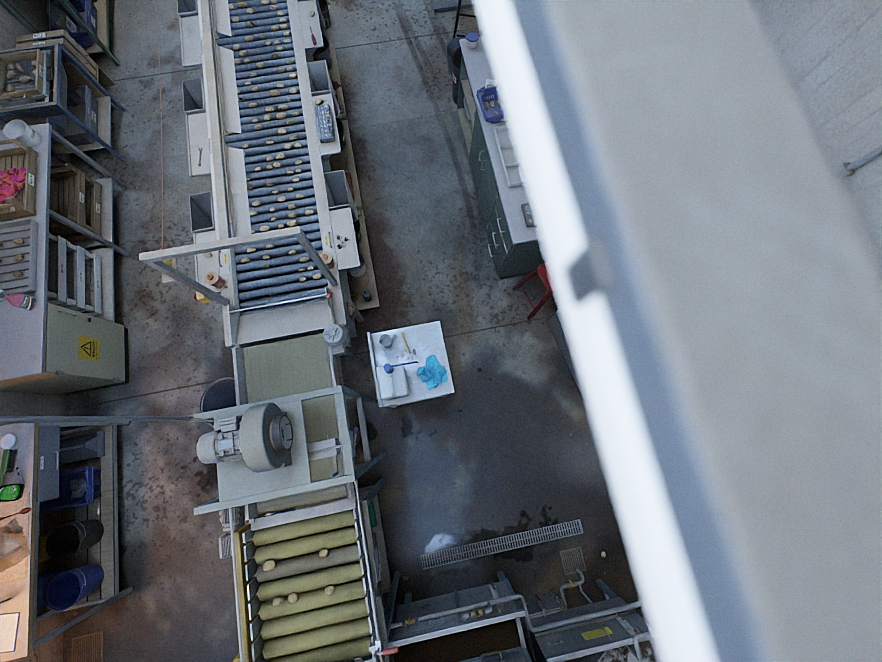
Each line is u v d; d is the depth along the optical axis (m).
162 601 3.246
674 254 0.144
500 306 3.882
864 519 0.124
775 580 0.120
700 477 0.132
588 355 0.207
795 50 1.383
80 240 3.727
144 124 4.296
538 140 0.218
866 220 1.271
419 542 3.380
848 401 0.133
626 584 3.331
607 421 0.199
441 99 4.434
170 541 3.350
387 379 2.546
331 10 4.702
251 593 2.238
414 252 3.999
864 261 0.145
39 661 2.968
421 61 4.551
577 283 0.186
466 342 3.792
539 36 0.185
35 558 2.548
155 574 3.291
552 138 0.192
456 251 4.009
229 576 3.296
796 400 0.132
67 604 2.902
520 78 0.227
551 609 2.963
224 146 2.166
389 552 3.358
